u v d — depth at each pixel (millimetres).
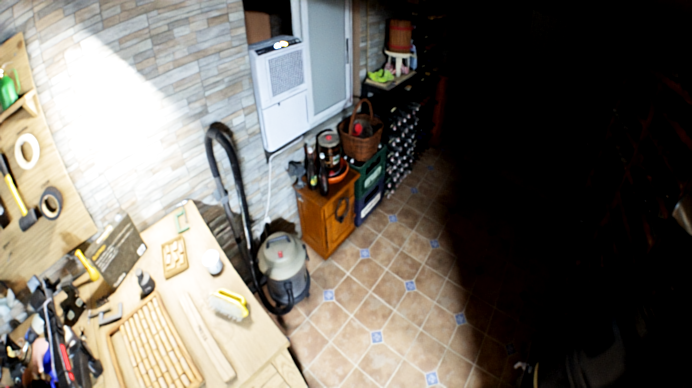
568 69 2891
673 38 515
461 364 1211
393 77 2022
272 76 1388
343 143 1955
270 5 2910
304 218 1917
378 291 1700
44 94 489
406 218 2239
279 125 1526
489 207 2255
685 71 417
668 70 546
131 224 825
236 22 1116
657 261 400
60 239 605
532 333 1233
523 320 1330
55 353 263
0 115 272
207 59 1062
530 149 2369
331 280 1788
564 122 3040
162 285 784
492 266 1741
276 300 1571
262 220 1671
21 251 420
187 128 1085
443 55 2685
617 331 408
